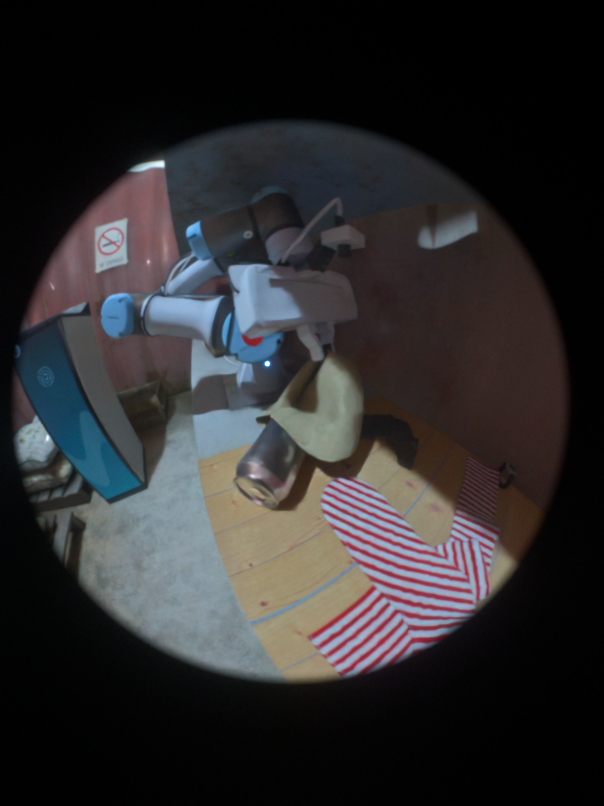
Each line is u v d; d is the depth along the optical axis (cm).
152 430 114.8
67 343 28.7
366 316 43.8
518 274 8.9
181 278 25.0
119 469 58.2
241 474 16.1
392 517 15.8
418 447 25.7
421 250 24.7
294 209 14.8
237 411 35.0
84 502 48.2
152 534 51.9
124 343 108.8
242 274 14.3
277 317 15.8
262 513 17.5
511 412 17.9
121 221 52.5
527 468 13.0
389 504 17.5
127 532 47.9
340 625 6.9
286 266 17.4
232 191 17.3
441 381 30.7
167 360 138.8
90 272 60.0
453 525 12.8
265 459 16.6
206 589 38.1
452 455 23.0
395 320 37.7
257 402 36.5
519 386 15.7
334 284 21.6
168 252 93.9
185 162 7.2
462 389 26.0
